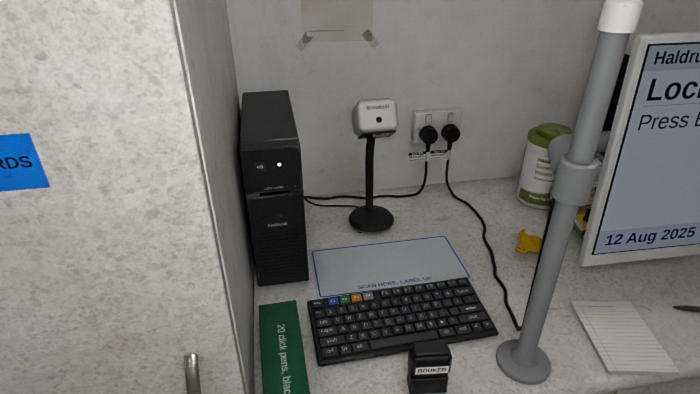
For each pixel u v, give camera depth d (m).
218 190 0.500
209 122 0.481
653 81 0.515
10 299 0.441
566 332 0.755
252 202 0.751
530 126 1.154
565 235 0.565
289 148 0.715
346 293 0.838
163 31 0.346
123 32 0.342
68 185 0.394
